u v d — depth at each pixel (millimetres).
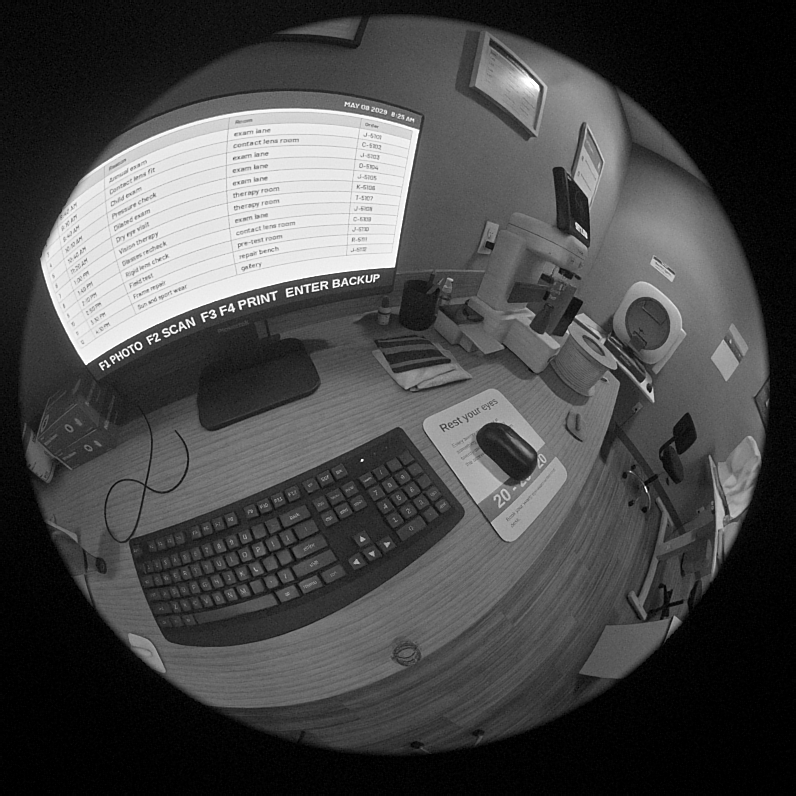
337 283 304
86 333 88
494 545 222
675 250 547
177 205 104
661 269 756
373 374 398
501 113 229
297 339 418
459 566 203
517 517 247
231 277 207
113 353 136
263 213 176
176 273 155
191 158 75
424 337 498
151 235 104
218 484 220
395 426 331
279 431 294
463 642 540
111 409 191
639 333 1041
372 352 432
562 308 561
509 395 413
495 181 417
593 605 537
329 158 161
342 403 346
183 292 176
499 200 477
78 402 100
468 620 152
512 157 360
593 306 1510
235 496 217
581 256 304
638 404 1309
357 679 87
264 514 197
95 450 142
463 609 163
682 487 776
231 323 248
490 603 166
